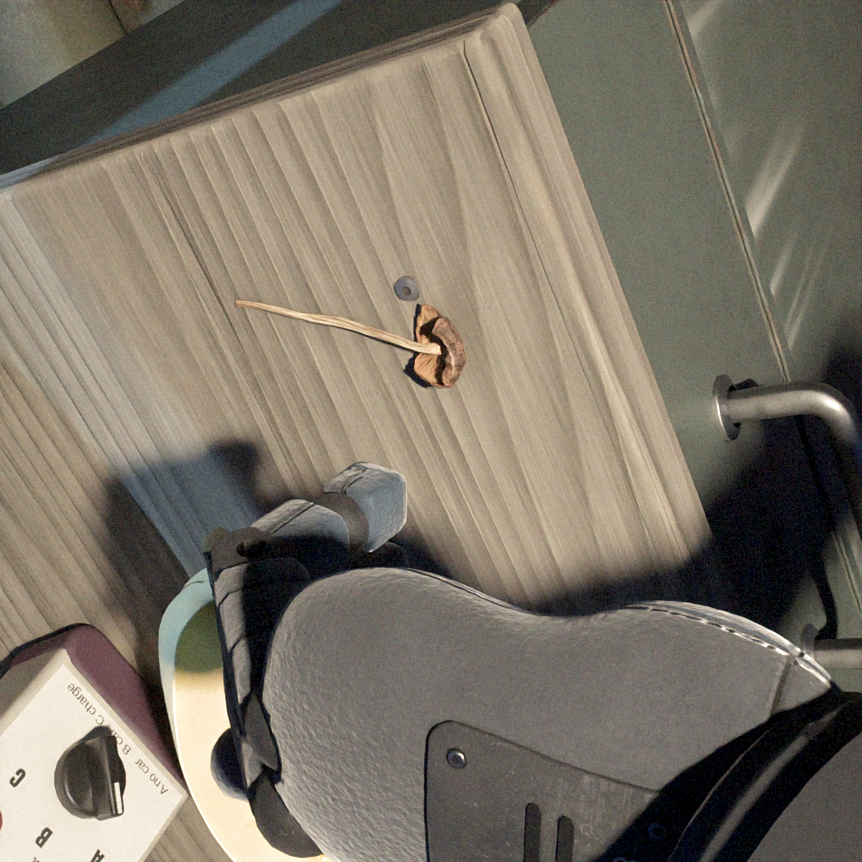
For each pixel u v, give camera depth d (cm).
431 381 38.5
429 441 40.9
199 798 44.4
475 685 19.0
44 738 49.7
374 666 19.7
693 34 51.1
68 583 52.3
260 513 45.7
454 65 33.5
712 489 46.6
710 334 48.4
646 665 18.0
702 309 48.0
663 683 17.8
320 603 20.5
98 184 40.2
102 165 39.8
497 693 18.8
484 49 33.0
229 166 37.9
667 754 17.7
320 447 42.8
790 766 16.3
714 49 53.1
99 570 51.1
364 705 19.8
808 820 15.5
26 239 42.6
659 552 39.8
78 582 52.0
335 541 26.6
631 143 44.1
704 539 41.4
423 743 19.4
